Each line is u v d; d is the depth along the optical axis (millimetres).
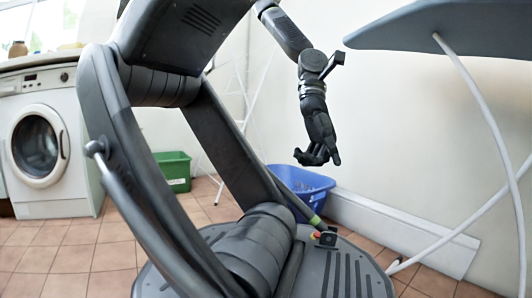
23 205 583
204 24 297
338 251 412
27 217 600
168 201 197
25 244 439
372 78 795
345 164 985
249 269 227
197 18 274
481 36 229
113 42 230
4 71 411
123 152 193
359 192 916
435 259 530
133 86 268
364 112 861
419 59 579
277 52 1380
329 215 1064
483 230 380
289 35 416
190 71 374
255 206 404
